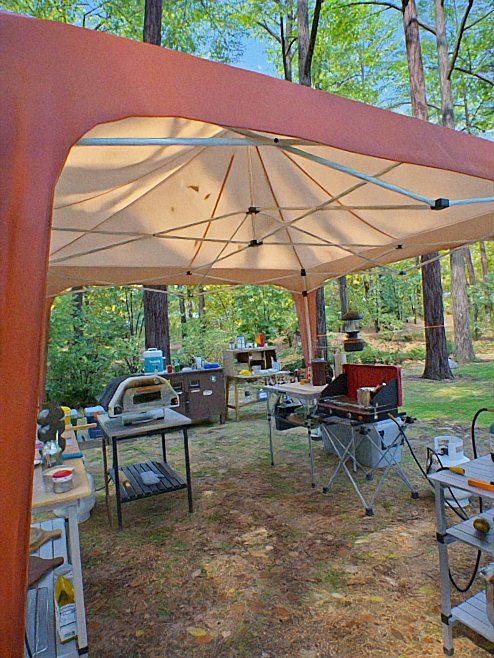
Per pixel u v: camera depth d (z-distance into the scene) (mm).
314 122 1210
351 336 3461
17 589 752
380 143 1351
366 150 1318
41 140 856
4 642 749
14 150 838
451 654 1517
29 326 794
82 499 1289
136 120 1682
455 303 12304
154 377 3002
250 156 2871
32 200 833
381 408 2818
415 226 3220
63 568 1604
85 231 2333
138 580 2173
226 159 3108
